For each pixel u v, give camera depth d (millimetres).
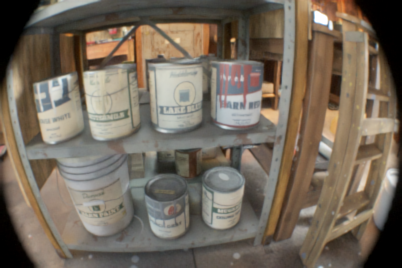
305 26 493
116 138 572
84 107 903
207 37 2699
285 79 557
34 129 656
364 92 448
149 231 799
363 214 638
